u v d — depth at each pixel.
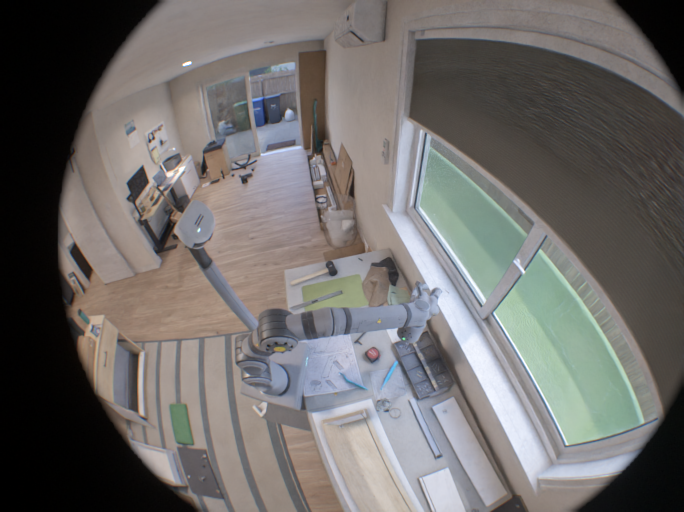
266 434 1.148
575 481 0.217
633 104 0.182
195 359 1.440
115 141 1.203
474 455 0.685
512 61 0.425
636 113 0.183
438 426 0.826
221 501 0.488
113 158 1.238
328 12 1.244
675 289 0.156
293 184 3.594
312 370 0.998
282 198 3.294
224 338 1.676
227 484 0.669
